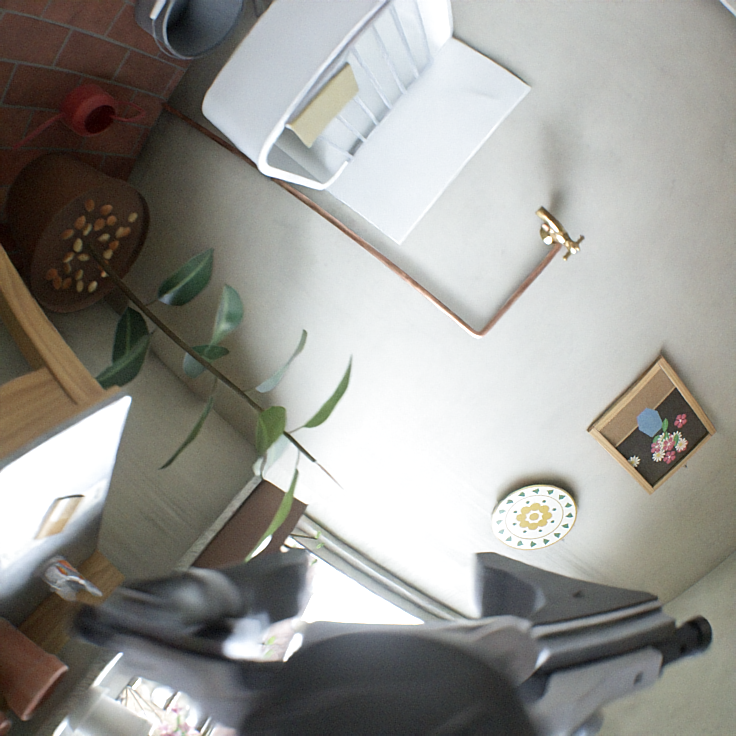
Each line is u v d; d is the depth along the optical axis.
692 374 0.781
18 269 0.735
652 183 0.671
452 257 0.840
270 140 0.498
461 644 0.053
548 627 0.074
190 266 0.713
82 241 0.660
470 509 1.043
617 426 0.863
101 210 0.645
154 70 0.701
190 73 0.798
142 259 1.020
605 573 1.027
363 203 0.828
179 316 1.051
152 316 0.698
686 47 0.502
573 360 0.850
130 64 0.617
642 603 0.075
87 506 0.422
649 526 0.939
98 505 0.463
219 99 0.501
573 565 1.039
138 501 0.729
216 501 0.887
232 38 0.743
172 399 1.037
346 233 0.853
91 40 0.456
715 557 0.918
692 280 0.714
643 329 0.784
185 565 0.612
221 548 0.727
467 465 0.998
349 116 0.749
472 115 0.711
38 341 0.337
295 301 0.955
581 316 0.814
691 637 0.059
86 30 0.421
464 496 1.032
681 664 0.750
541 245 0.786
